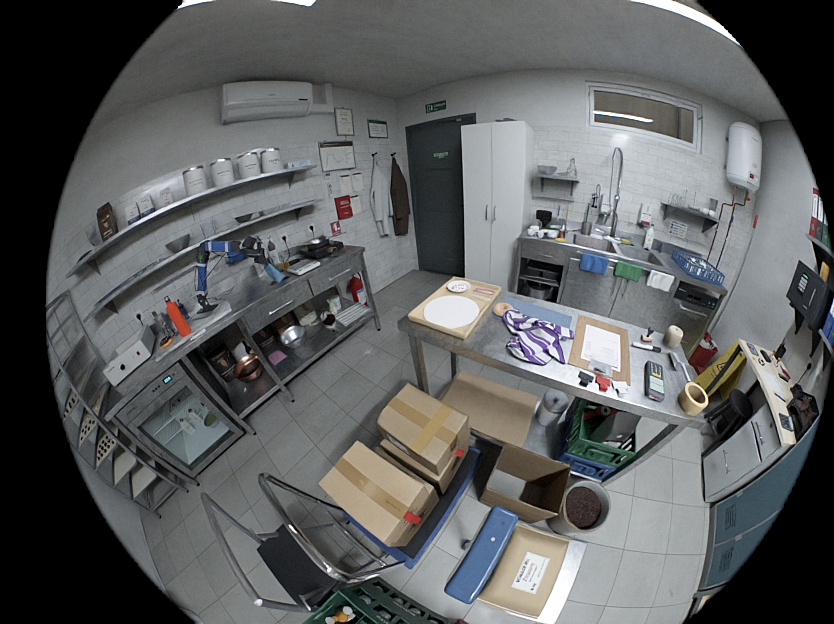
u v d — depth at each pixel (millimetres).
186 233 947
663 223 1416
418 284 3094
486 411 1179
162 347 658
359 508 488
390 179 2614
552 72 1267
